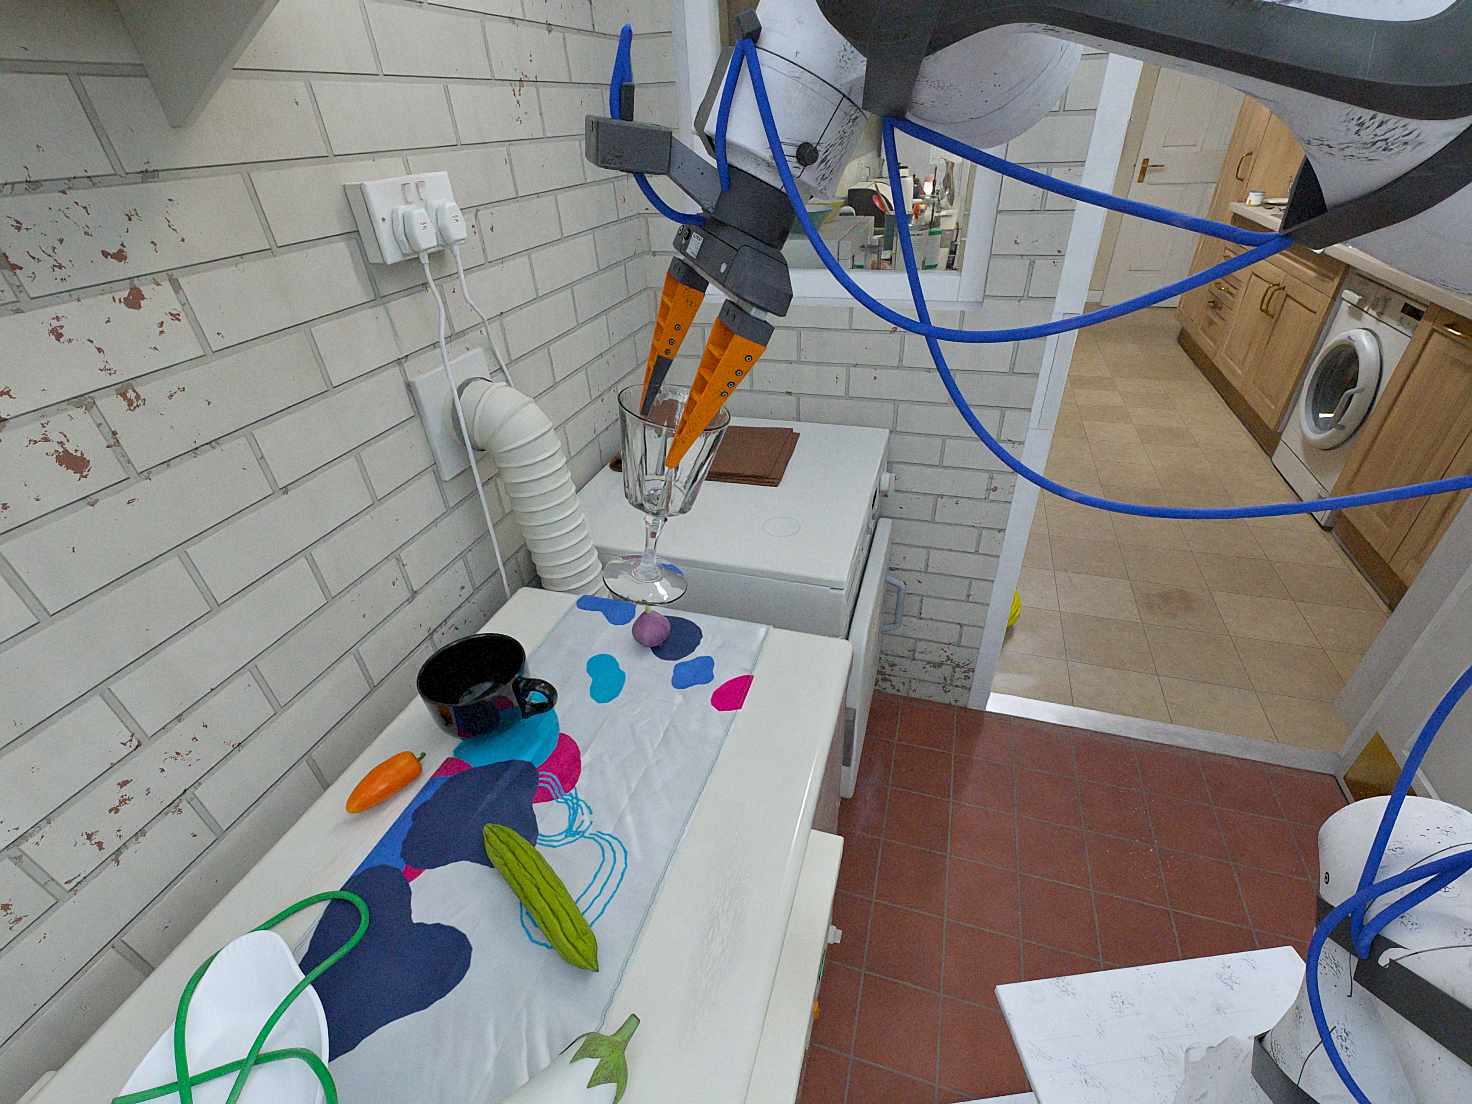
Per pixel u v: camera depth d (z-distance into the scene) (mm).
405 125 815
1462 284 265
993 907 1427
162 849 654
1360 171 242
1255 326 3301
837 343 1440
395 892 624
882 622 1665
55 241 516
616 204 1324
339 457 788
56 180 512
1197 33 223
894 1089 1170
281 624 744
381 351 825
